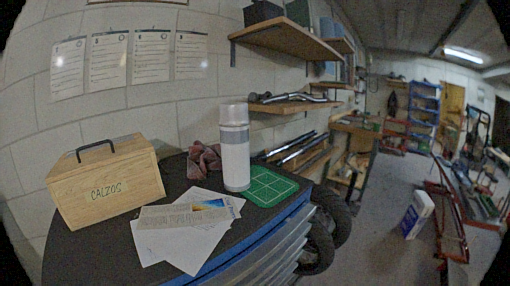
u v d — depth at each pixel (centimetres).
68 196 14.5
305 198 41.1
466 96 144.3
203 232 24.7
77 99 28.8
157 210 28.4
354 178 99.8
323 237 65.7
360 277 72.0
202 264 18.1
